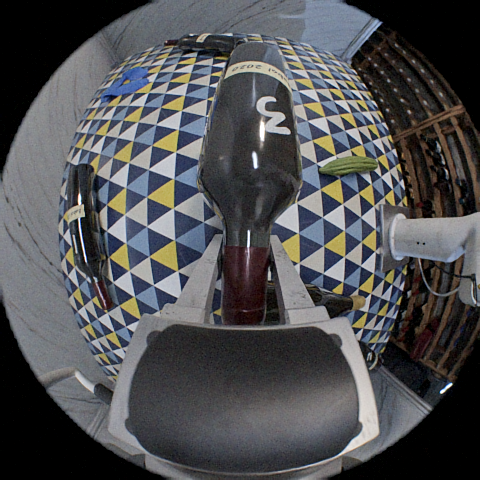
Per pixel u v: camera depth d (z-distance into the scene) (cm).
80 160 21.4
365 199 28.7
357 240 28.8
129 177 23.8
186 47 19.2
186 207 25.3
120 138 22.8
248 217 8.7
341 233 28.2
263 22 16.2
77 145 20.6
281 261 9.5
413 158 55.5
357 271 29.1
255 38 23.7
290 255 27.3
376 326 31.3
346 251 28.5
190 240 25.6
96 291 18.8
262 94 7.3
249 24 17.7
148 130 23.6
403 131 46.3
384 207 28.0
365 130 28.4
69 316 20.0
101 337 23.8
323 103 26.9
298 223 27.2
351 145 27.9
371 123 28.7
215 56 23.4
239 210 8.5
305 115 26.6
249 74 7.4
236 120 7.2
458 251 8.9
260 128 7.1
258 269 9.0
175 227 25.2
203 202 25.5
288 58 25.4
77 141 20.4
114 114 21.8
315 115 26.8
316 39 21.1
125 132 22.9
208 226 25.8
